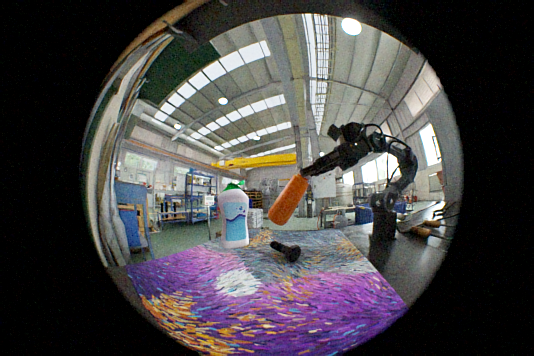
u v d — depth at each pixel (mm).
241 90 6486
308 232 447
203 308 67
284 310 86
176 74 417
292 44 1796
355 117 7355
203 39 151
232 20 109
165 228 1972
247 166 15247
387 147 270
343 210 2097
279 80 5961
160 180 7085
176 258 173
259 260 243
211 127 9515
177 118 6845
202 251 249
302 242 349
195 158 11802
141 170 5365
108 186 128
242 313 77
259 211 2719
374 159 7120
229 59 3997
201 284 120
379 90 3780
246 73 5234
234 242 307
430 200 1530
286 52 4083
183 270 141
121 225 177
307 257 245
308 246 312
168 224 2323
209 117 8127
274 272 191
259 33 2758
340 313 55
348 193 4772
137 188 529
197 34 121
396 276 61
